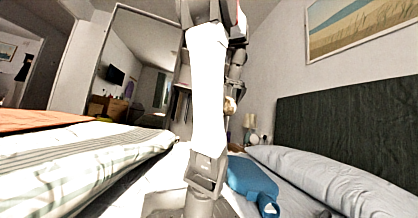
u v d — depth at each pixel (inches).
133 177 11.60
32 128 9.68
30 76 86.19
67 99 58.91
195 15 5.62
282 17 49.15
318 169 13.73
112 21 55.26
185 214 6.70
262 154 23.48
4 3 67.81
